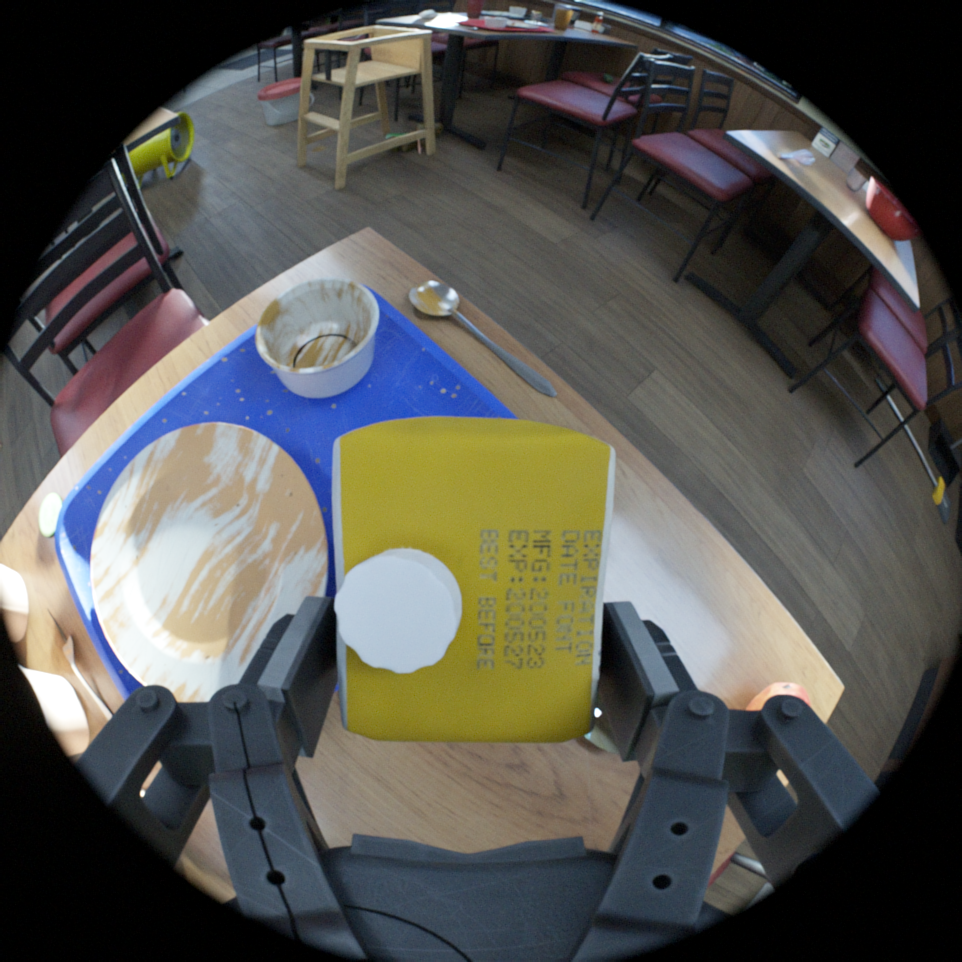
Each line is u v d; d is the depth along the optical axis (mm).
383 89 1473
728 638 342
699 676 327
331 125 1288
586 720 85
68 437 568
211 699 63
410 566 73
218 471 321
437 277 437
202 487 320
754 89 1236
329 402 369
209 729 61
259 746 56
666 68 937
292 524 312
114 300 727
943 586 1274
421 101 2001
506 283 1418
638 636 92
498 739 84
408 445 83
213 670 264
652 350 1398
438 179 1625
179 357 370
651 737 72
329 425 362
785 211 1720
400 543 84
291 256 1372
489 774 284
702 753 57
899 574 1249
